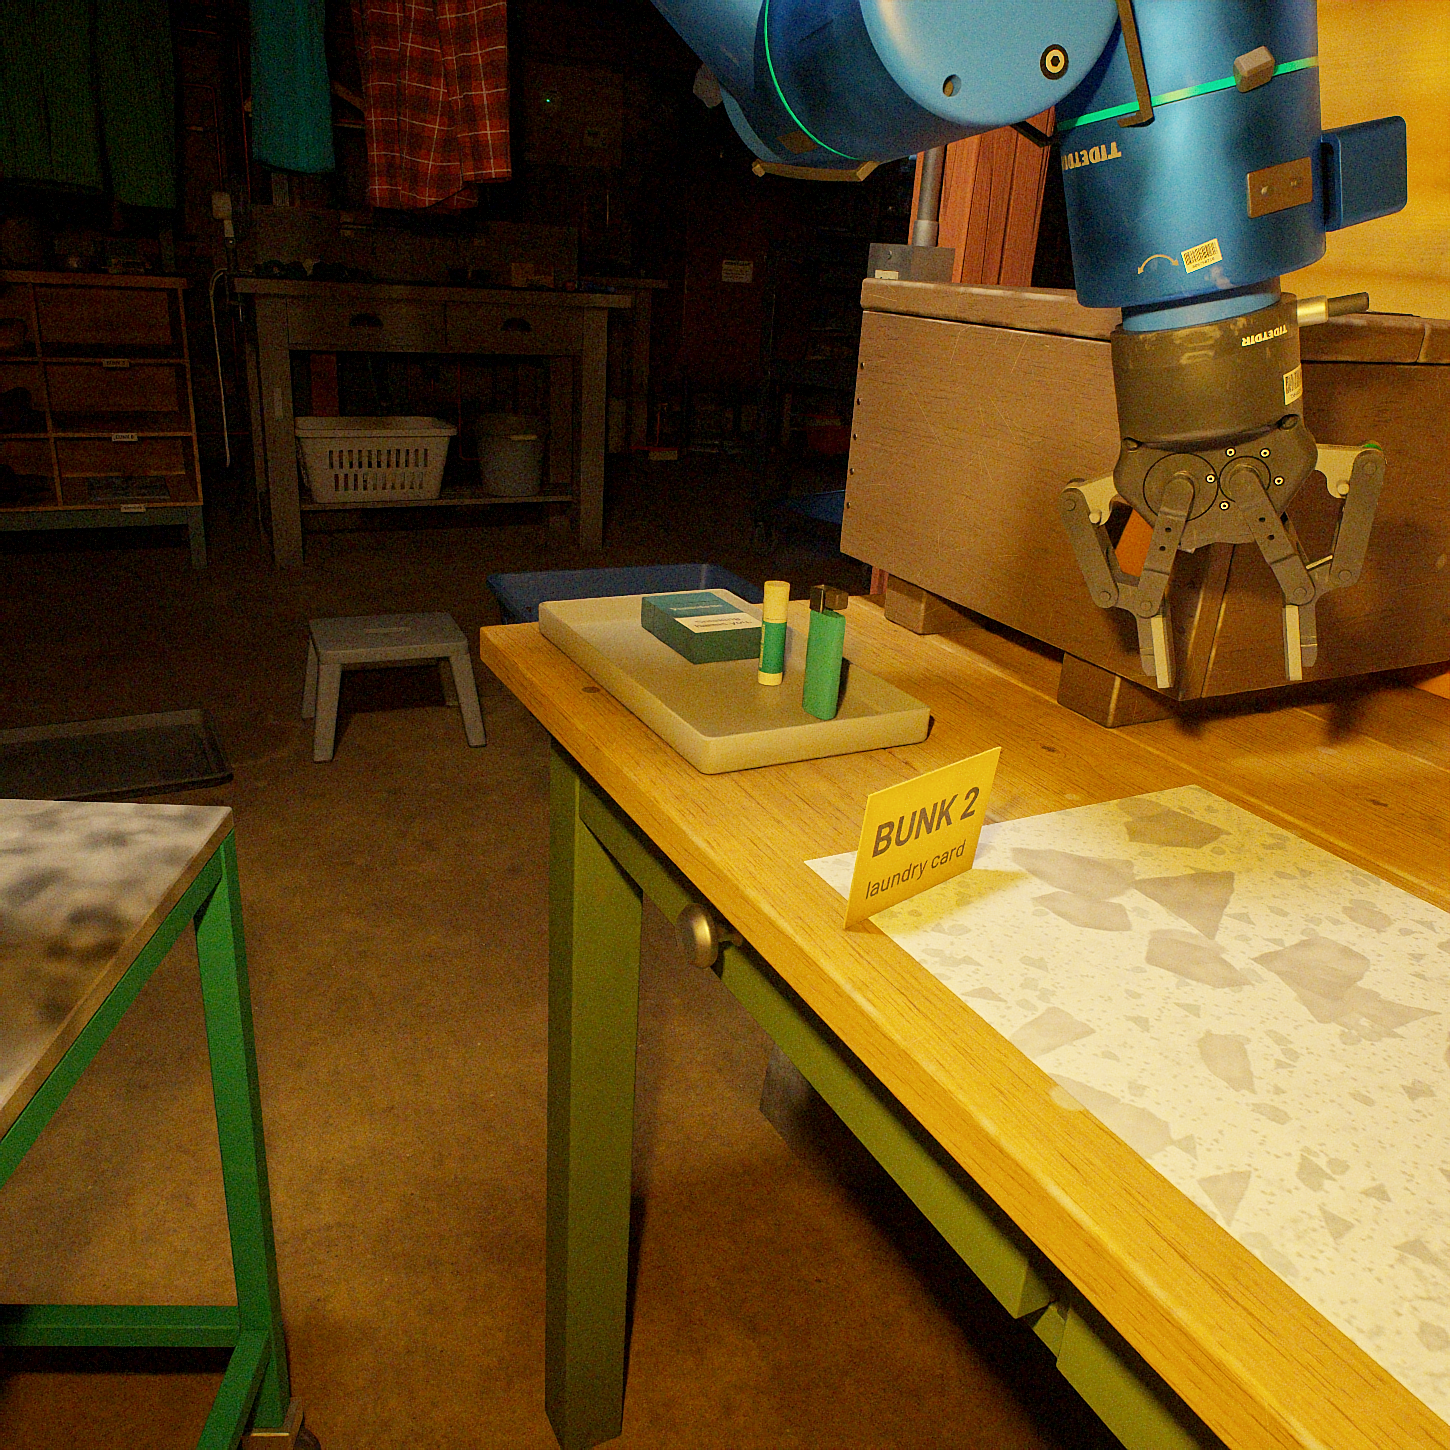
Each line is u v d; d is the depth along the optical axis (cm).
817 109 49.1
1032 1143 39.2
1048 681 83.2
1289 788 68.2
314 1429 110.0
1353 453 51.2
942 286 82.5
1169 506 53.6
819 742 67.3
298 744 253.2
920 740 70.8
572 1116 94.9
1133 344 50.4
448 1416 112.0
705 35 52.5
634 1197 139.1
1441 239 81.6
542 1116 151.0
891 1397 116.8
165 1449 107.3
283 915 190.7
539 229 422.4
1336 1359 32.0
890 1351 121.7
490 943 186.9
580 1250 100.4
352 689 285.0
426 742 258.4
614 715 72.2
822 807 62.0
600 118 606.2
